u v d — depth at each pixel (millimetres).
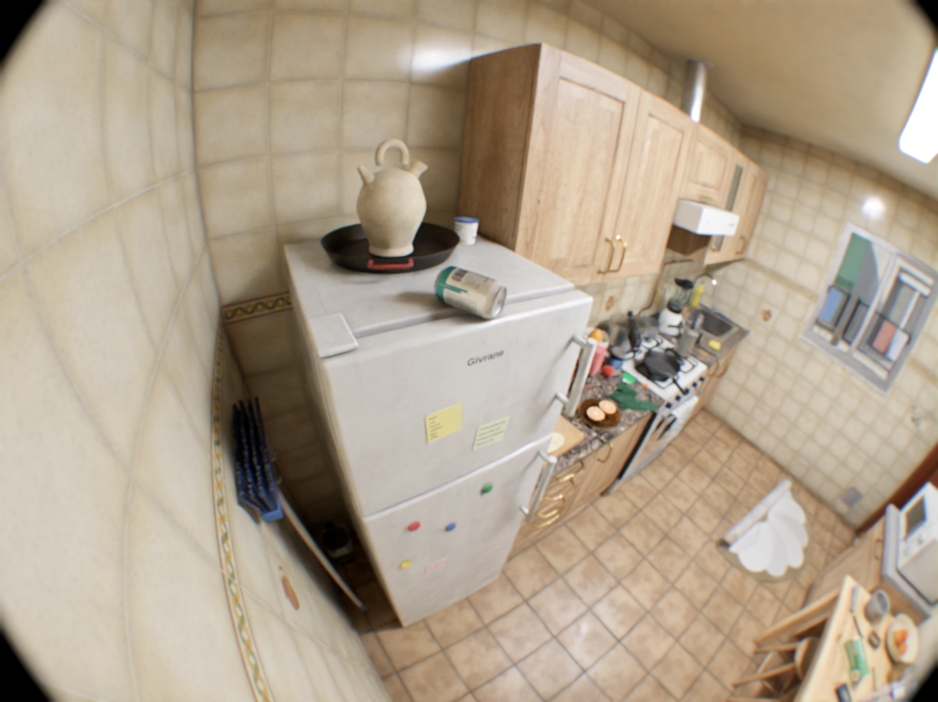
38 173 90
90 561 99
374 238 747
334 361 451
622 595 1516
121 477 176
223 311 852
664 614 1392
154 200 350
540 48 642
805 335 2019
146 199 317
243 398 900
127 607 112
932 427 1058
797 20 441
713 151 1290
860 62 414
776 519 1834
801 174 1706
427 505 770
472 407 667
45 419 100
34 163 83
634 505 2038
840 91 664
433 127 933
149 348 302
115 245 229
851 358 1712
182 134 481
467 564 1170
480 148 942
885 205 1199
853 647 473
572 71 715
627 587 1555
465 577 1259
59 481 98
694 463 2353
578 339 725
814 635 883
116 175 219
